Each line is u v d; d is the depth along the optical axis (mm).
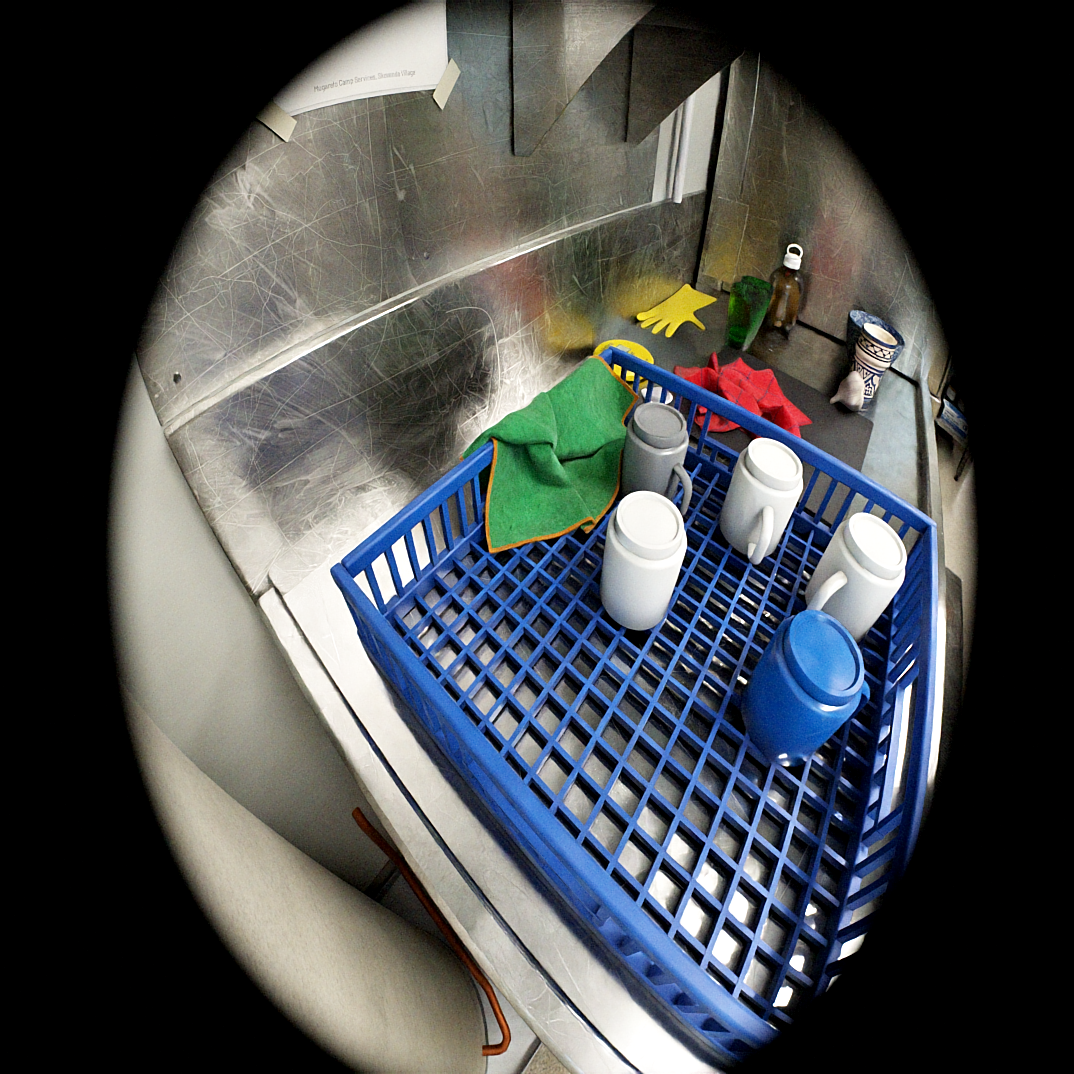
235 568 395
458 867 289
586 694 388
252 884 205
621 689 383
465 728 270
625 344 820
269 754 545
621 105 627
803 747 313
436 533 520
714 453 572
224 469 351
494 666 402
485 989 805
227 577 410
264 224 315
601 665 398
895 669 365
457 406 579
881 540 377
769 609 445
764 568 493
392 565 402
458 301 508
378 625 317
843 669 293
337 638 426
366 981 301
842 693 278
